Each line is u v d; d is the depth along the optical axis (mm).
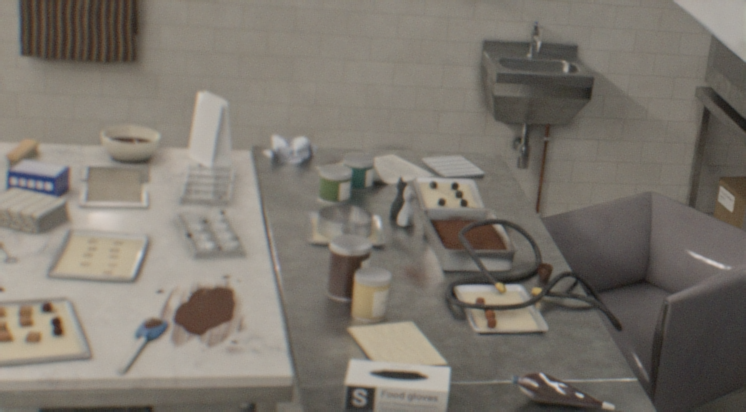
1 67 5881
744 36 537
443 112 6502
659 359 4770
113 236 4093
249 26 6123
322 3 6183
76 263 3910
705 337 4896
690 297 4775
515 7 6443
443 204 4643
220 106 4626
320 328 3784
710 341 4925
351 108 6370
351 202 4582
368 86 6361
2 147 4578
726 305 4933
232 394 3512
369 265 4178
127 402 3439
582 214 5283
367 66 6330
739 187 6709
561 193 6805
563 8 6511
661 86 6779
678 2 602
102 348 3528
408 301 4002
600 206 5368
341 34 6250
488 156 5144
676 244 5371
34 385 3360
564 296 4135
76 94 6003
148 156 4630
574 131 6722
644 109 6791
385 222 4477
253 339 3678
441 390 3444
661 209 5494
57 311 3654
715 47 6640
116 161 4609
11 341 3483
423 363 3675
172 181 4527
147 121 6125
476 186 4823
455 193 4726
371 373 3475
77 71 5974
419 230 4459
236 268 4034
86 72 5986
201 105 4678
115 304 3741
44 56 5815
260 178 4653
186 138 6198
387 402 3437
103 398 3418
